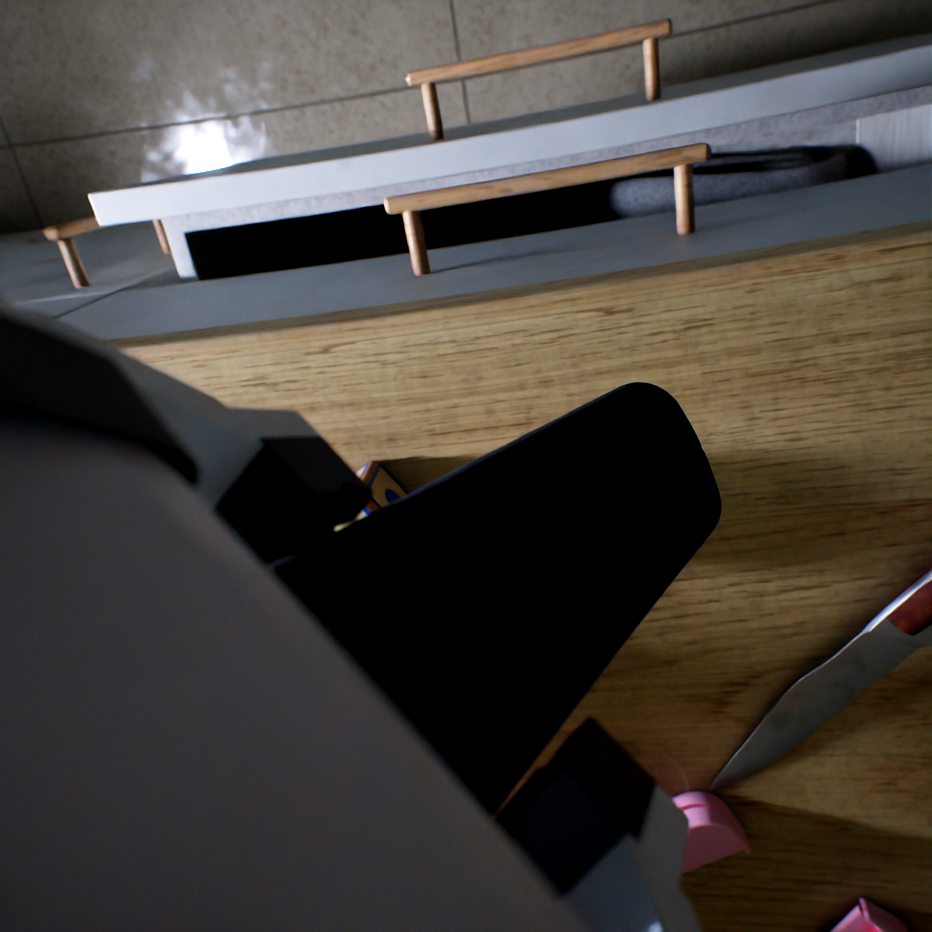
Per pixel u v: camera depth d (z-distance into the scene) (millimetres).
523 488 121
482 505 112
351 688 53
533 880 51
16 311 63
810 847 415
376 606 89
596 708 397
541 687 107
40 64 1122
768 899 430
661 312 321
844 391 327
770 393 330
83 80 1124
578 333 327
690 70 1054
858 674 368
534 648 108
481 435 348
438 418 346
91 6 1090
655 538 149
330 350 339
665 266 329
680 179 397
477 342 332
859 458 337
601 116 467
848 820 407
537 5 1041
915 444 333
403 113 1100
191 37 1092
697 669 383
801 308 316
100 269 644
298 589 85
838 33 1028
